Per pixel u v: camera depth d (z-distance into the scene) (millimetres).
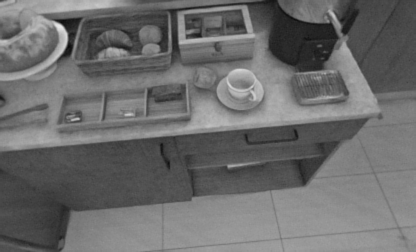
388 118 1767
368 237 1393
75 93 848
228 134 861
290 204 1501
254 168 1499
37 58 812
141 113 826
